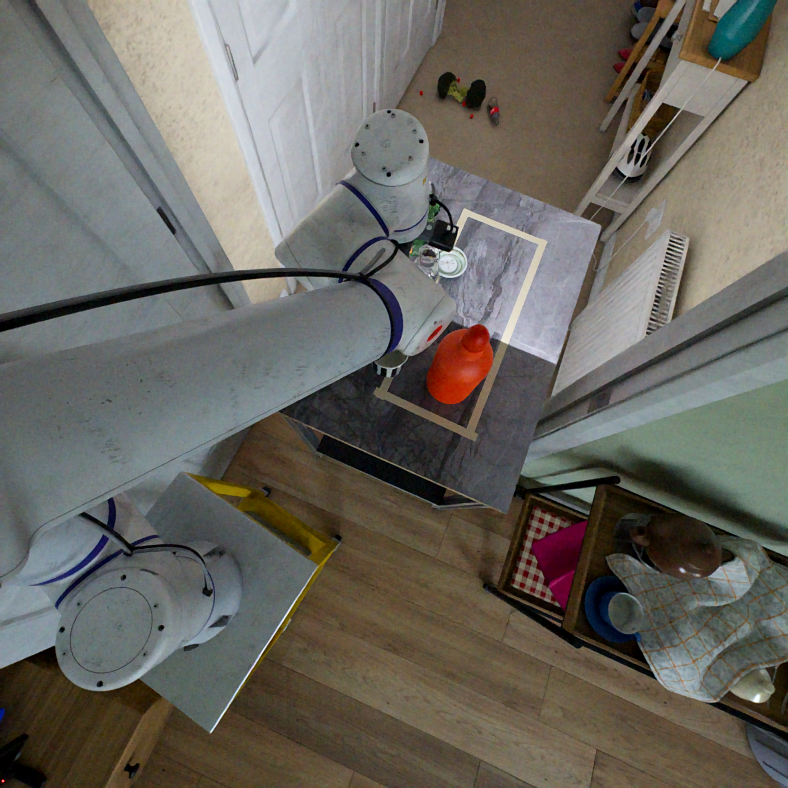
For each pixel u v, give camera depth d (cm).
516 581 143.7
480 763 145.5
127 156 72.8
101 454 22.7
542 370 98.5
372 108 200.5
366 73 178.5
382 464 151.5
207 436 28.8
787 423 61.0
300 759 142.4
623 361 78.7
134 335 27.4
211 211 116.7
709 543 81.7
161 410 25.2
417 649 154.5
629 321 127.5
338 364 38.9
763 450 70.5
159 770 139.3
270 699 146.9
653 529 89.2
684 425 73.3
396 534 166.3
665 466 93.7
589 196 196.0
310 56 133.4
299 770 141.5
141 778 138.4
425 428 92.3
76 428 21.8
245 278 31.5
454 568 163.9
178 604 61.4
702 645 89.5
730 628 91.0
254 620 83.9
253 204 135.4
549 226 111.3
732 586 91.0
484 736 147.9
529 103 242.6
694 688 90.3
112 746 104.4
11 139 52.4
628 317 130.2
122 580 59.5
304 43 127.7
